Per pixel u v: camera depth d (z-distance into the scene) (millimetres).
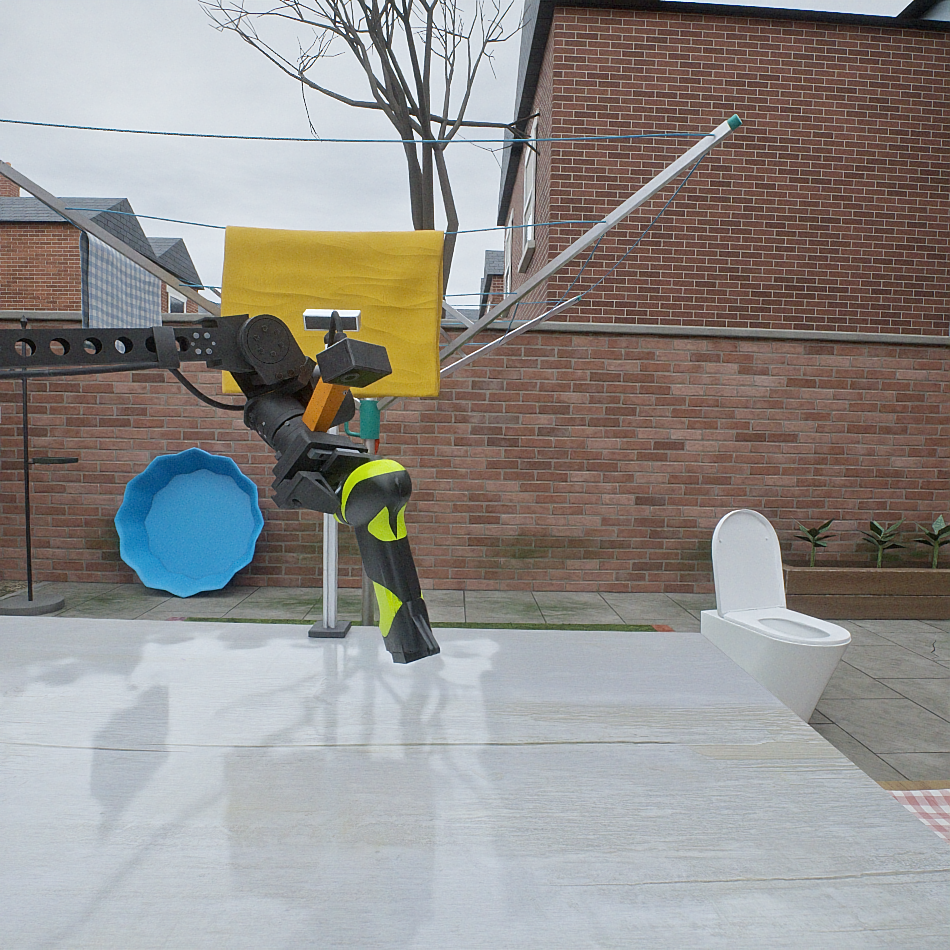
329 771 629
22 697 775
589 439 4276
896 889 469
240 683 844
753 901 457
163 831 524
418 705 791
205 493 4191
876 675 2857
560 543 4319
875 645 3294
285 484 645
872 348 4283
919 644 3312
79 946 400
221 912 436
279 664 919
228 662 920
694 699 826
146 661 913
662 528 4334
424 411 4236
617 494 4309
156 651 956
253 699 795
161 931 416
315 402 692
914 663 3019
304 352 1392
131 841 509
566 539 4322
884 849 518
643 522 4325
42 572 4243
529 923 434
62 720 718
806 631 2410
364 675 886
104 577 4257
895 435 4331
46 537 4230
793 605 3754
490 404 4242
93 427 4186
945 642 3350
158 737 687
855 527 4369
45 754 640
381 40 5548
